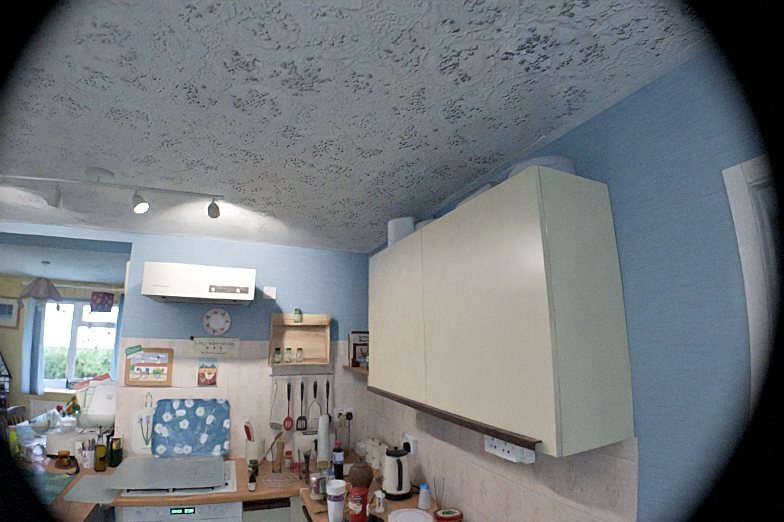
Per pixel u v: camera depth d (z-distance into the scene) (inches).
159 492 64.46
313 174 59.42
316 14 28.83
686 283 31.08
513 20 28.98
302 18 29.20
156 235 93.21
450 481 63.24
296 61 34.36
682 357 30.72
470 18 29.07
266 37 31.16
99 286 183.68
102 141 47.09
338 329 106.64
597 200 38.59
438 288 50.90
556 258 34.22
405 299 60.43
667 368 31.97
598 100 39.01
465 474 59.47
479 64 34.60
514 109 41.73
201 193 62.08
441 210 74.94
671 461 29.95
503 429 36.30
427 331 52.83
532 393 33.38
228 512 66.79
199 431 86.47
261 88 38.23
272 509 69.92
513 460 39.60
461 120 44.30
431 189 65.43
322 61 34.45
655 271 34.14
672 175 32.85
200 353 91.04
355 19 29.43
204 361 90.74
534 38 30.82
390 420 89.23
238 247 100.68
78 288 179.34
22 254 116.37
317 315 104.64
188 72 35.09
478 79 36.81
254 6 27.72
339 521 57.86
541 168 36.00
